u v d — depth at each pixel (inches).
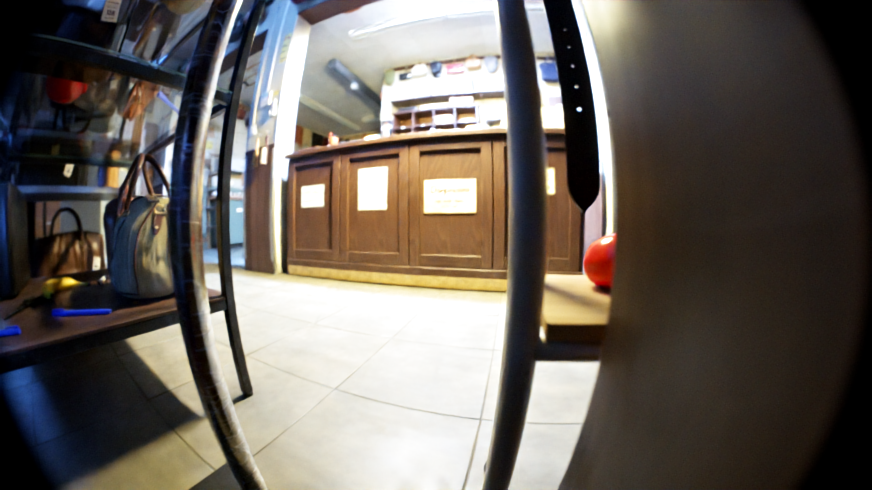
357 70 148.37
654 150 2.66
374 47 124.49
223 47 6.00
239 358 18.12
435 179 61.20
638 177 3.24
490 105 133.19
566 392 20.37
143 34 16.68
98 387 11.03
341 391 21.76
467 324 39.62
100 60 5.62
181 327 5.99
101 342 7.58
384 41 119.43
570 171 8.78
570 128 8.60
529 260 5.73
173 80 11.19
